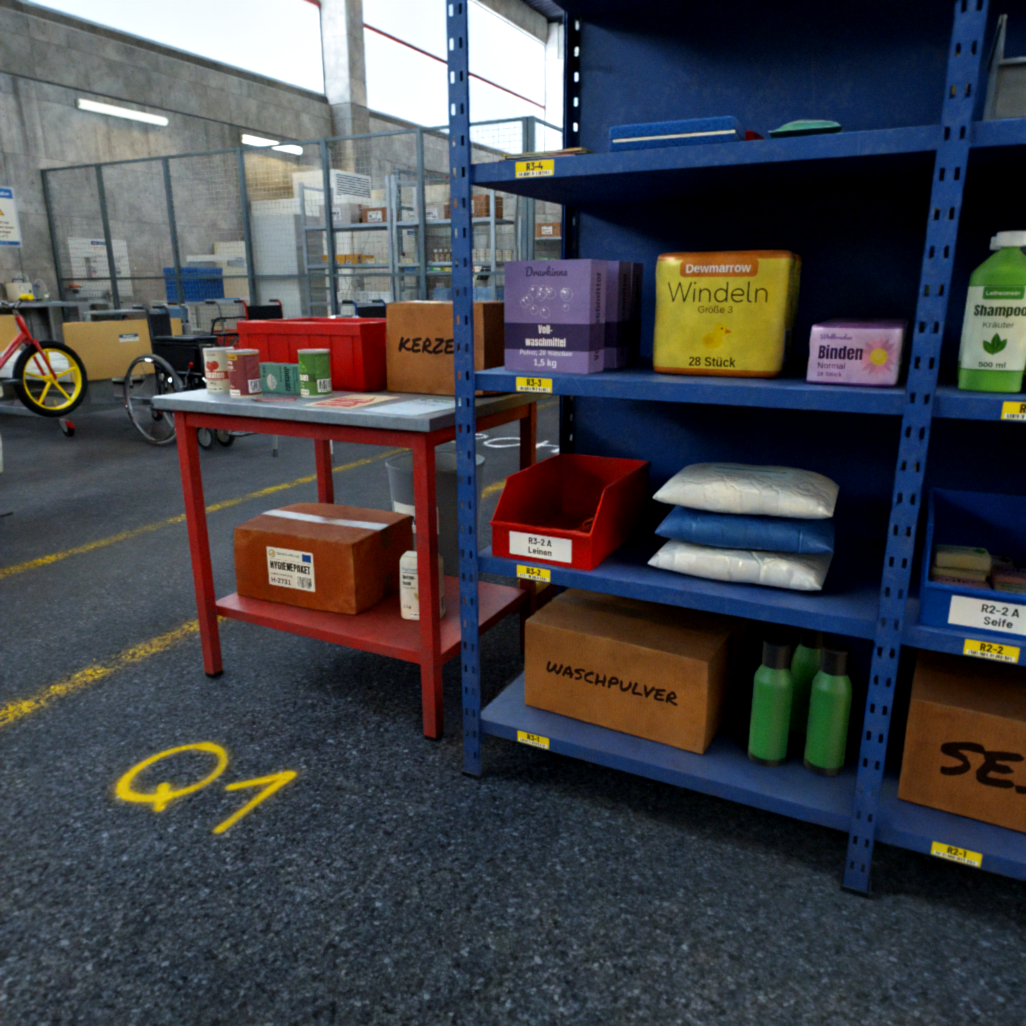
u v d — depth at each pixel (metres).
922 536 1.645
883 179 1.363
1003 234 1.123
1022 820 1.307
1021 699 1.342
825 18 1.503
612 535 1.577
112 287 9.061
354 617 2.037
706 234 1.693
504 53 18.337
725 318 1.360
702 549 1.436
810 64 1.532
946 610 1.224
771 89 1.572
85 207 9.677
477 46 17.282
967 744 1.321
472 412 1.486
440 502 2.623
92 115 9.620
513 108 19.011
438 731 1.839
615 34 1.679
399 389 1.994
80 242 9.666
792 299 1.377
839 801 1.396
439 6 15.867
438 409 1.706
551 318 1.458
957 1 1.016
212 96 11.098
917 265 1.532
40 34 8.934
